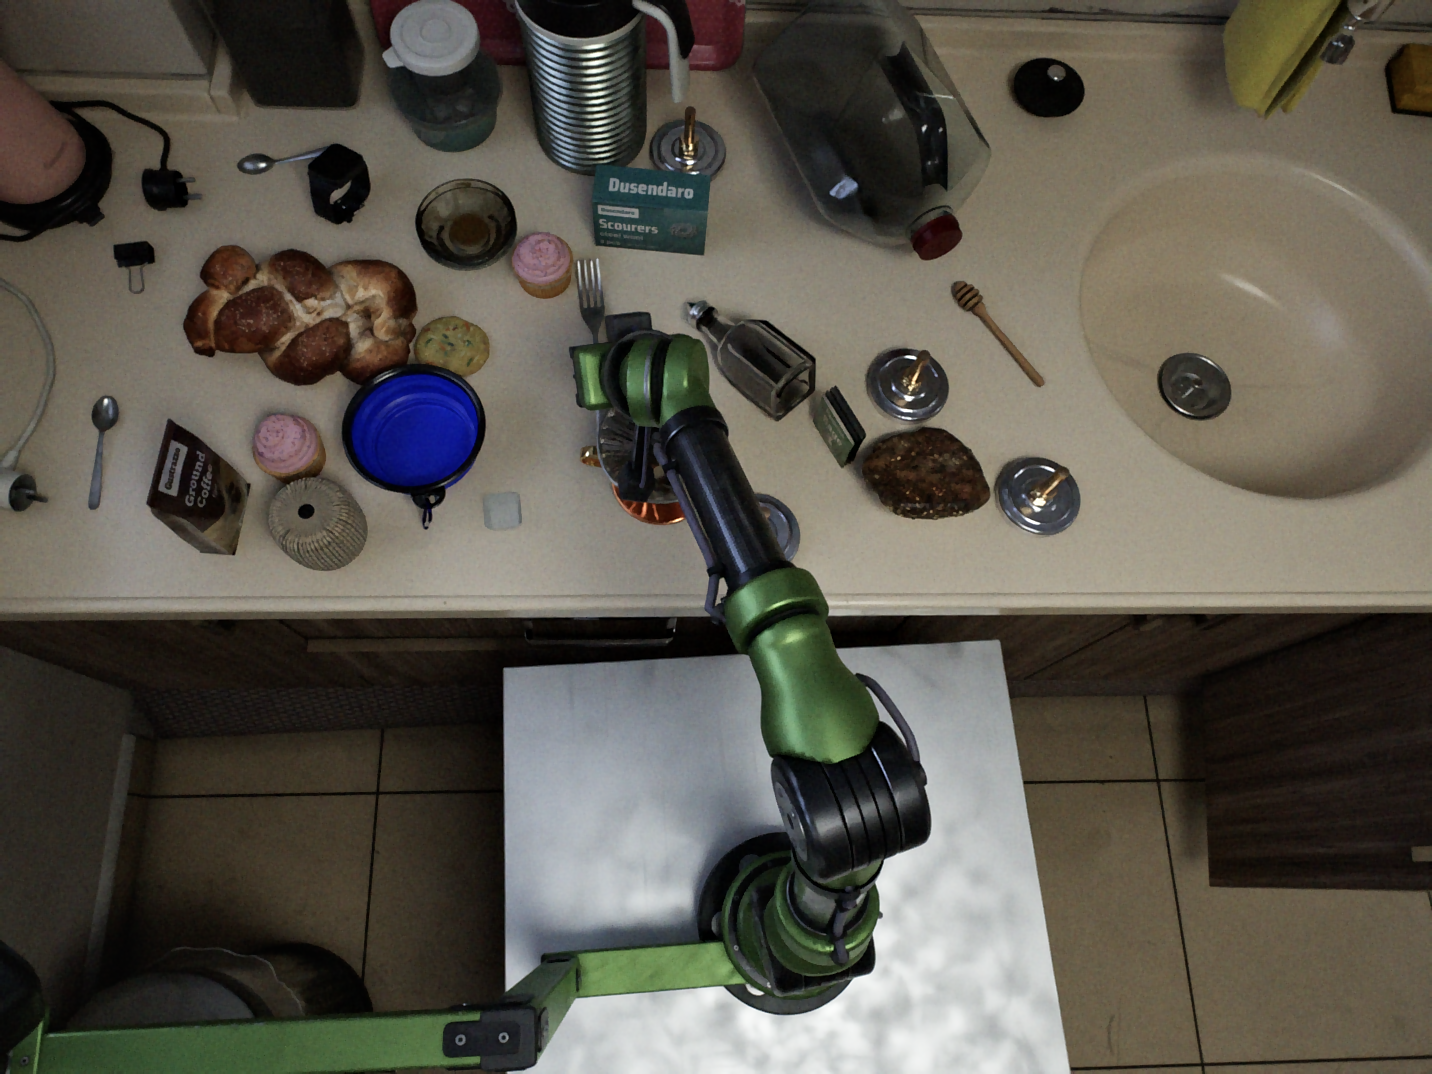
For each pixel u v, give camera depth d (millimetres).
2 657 1317
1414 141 1162
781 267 1058
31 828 1379
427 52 971
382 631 1269
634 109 1020
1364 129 1163
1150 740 1821
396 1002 1612
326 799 1702
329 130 1078
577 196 1070
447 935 1647
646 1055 985
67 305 995
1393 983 1712
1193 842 1766
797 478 983
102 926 1542
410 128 1085
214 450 956
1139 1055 1653
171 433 822
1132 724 1826
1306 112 1166
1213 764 1640
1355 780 1300
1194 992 1689
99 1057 551
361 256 1032
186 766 1705
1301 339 1244
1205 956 1708
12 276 1001
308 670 1491
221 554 925
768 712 567
